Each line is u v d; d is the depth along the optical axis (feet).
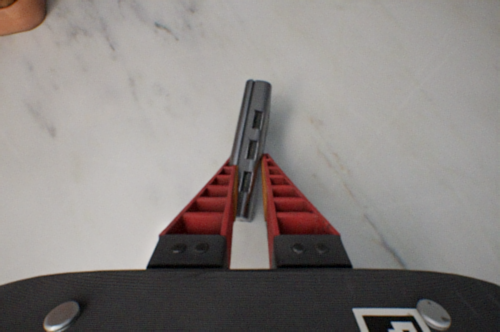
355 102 0.682
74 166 0.654
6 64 0.744
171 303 0.175
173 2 0.794
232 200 0.360
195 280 0.192
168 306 0.173
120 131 0.677
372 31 0.744
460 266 0.565
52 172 0.651
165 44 0.751
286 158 0.644
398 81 0.696
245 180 0.491
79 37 0.766
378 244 0.582
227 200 0.338
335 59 0.721
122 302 0.176
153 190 0.631
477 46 0.719
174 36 0.758
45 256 0.595
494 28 0.733
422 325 0.164
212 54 0.737
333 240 0.264
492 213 0.595
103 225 0.610
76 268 0.585
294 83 0.703
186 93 0.704
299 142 0.655
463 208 0.599
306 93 0.694
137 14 0.785
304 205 0.342
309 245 0.257
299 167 0.637
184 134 0.670
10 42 0.765
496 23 0.737
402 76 0.700
